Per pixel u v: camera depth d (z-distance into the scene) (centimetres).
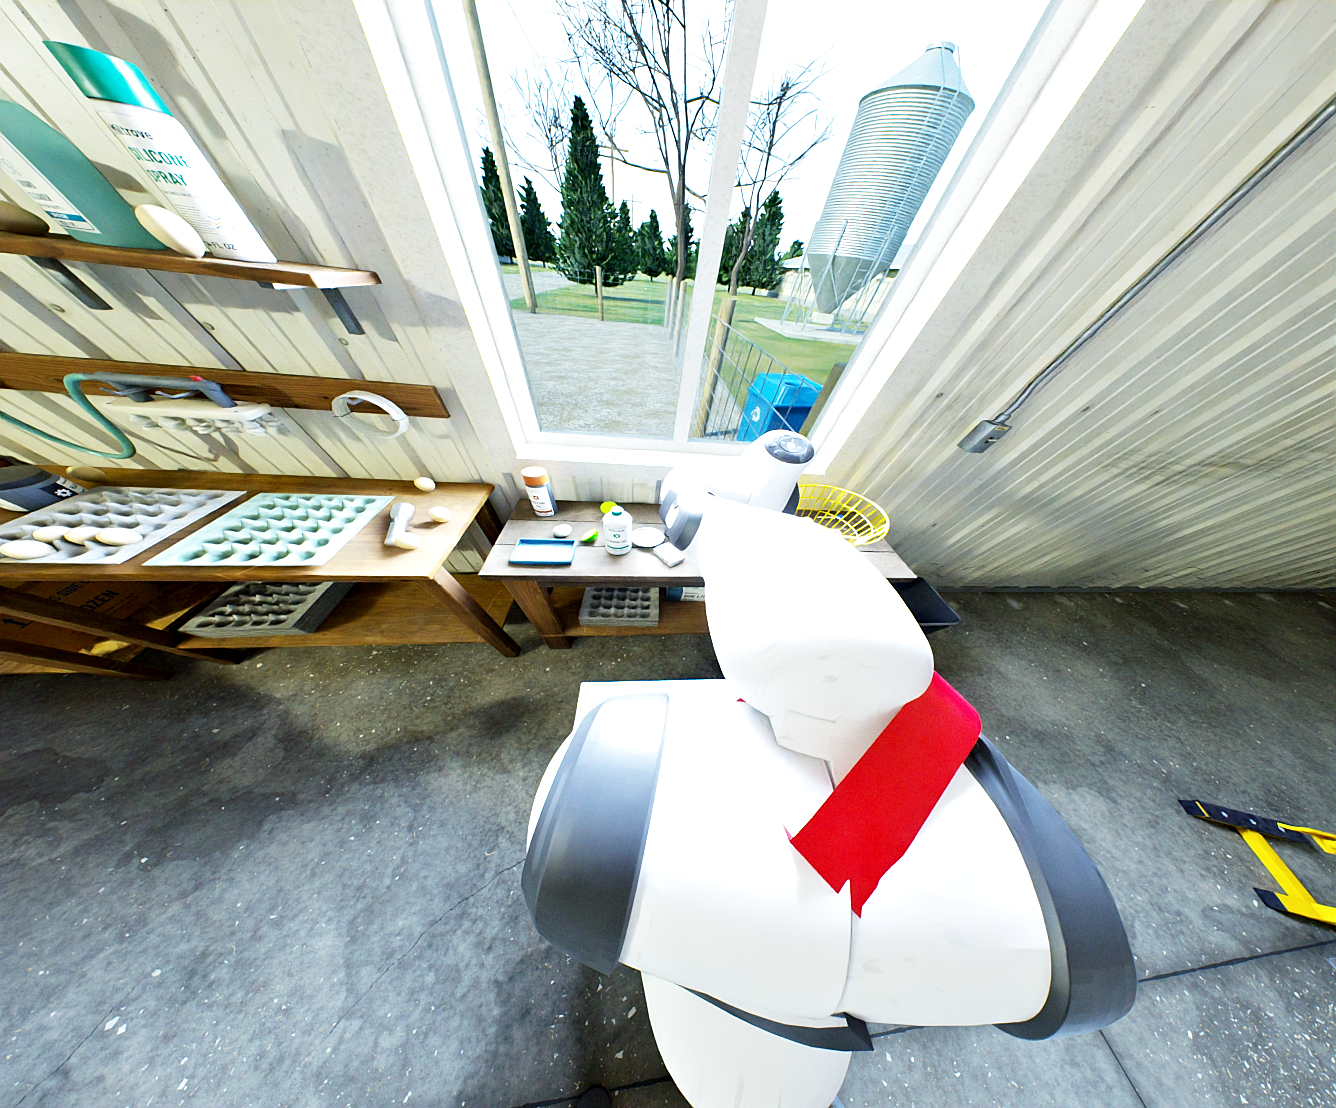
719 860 10.0
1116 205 55.6
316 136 44.9
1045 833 11.3
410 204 49.4
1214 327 74.0
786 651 12.5
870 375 83.2
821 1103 11.6
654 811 10.9
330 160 46.7
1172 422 96.4
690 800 11.1
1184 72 44.2
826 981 9.0
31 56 38.9
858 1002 9.2
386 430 81.9
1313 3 40.7
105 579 69.4
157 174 39.4
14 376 64.7
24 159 37.6
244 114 43.1
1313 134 50.1
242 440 83.4
